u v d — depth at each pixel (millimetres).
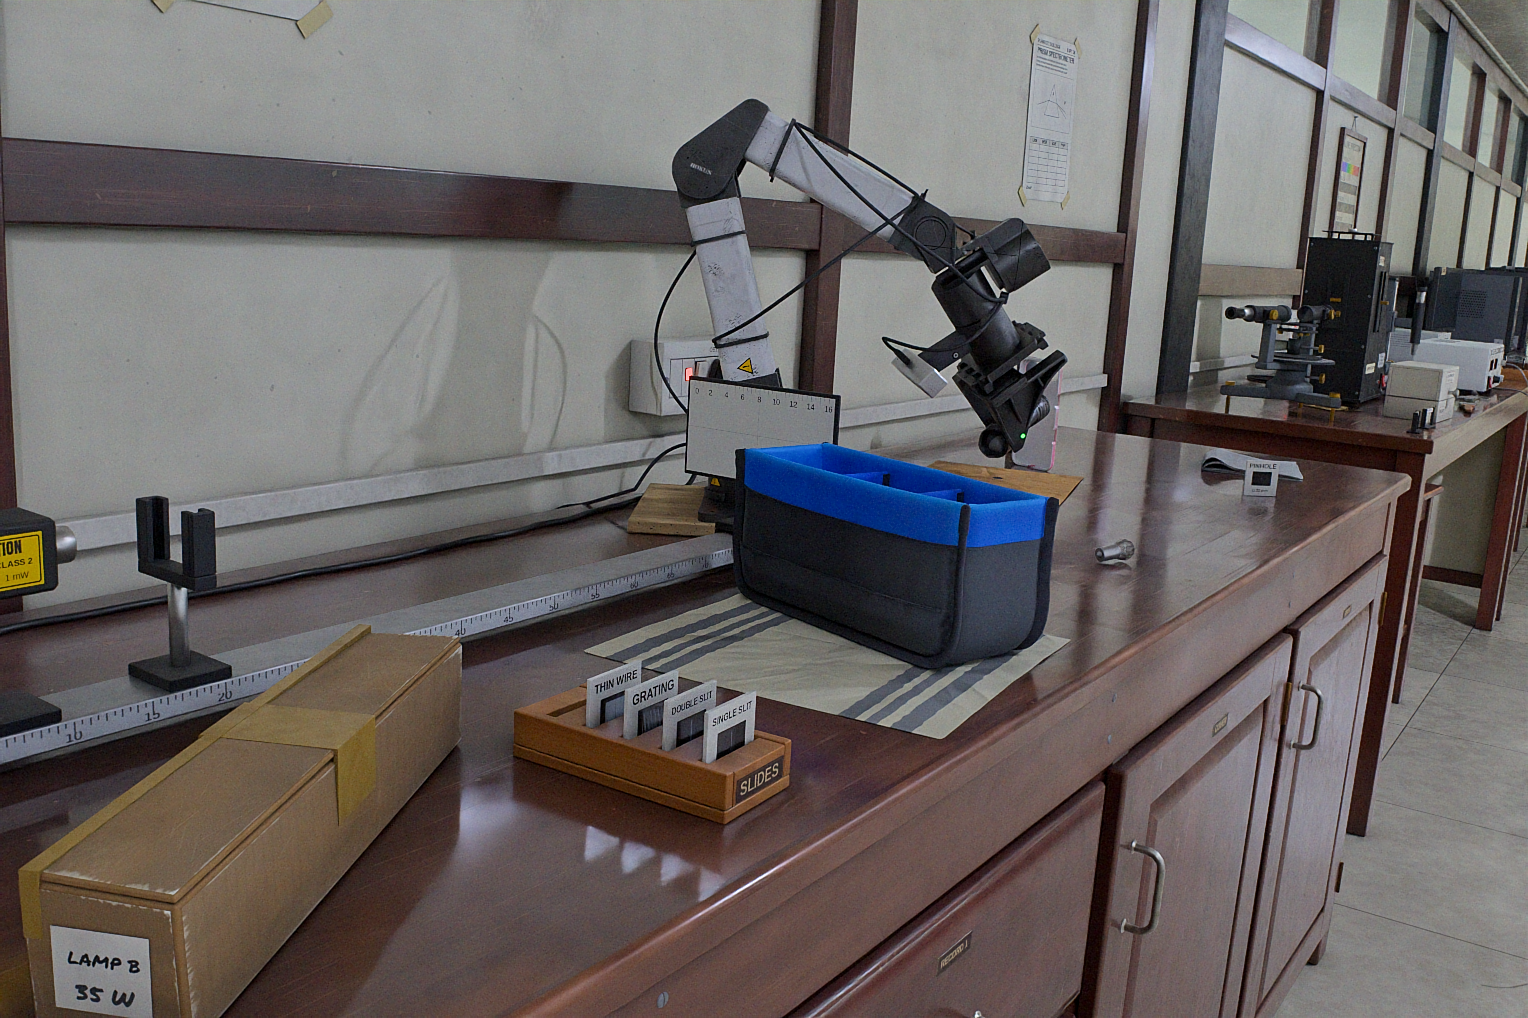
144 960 503
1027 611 1052
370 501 1347
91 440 1113
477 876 672
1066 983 1141
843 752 863
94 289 1094
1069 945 1130
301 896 608
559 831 727
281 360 1254
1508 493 4460
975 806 951
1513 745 3444
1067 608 1239
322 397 1299
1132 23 2797
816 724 910
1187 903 1431
